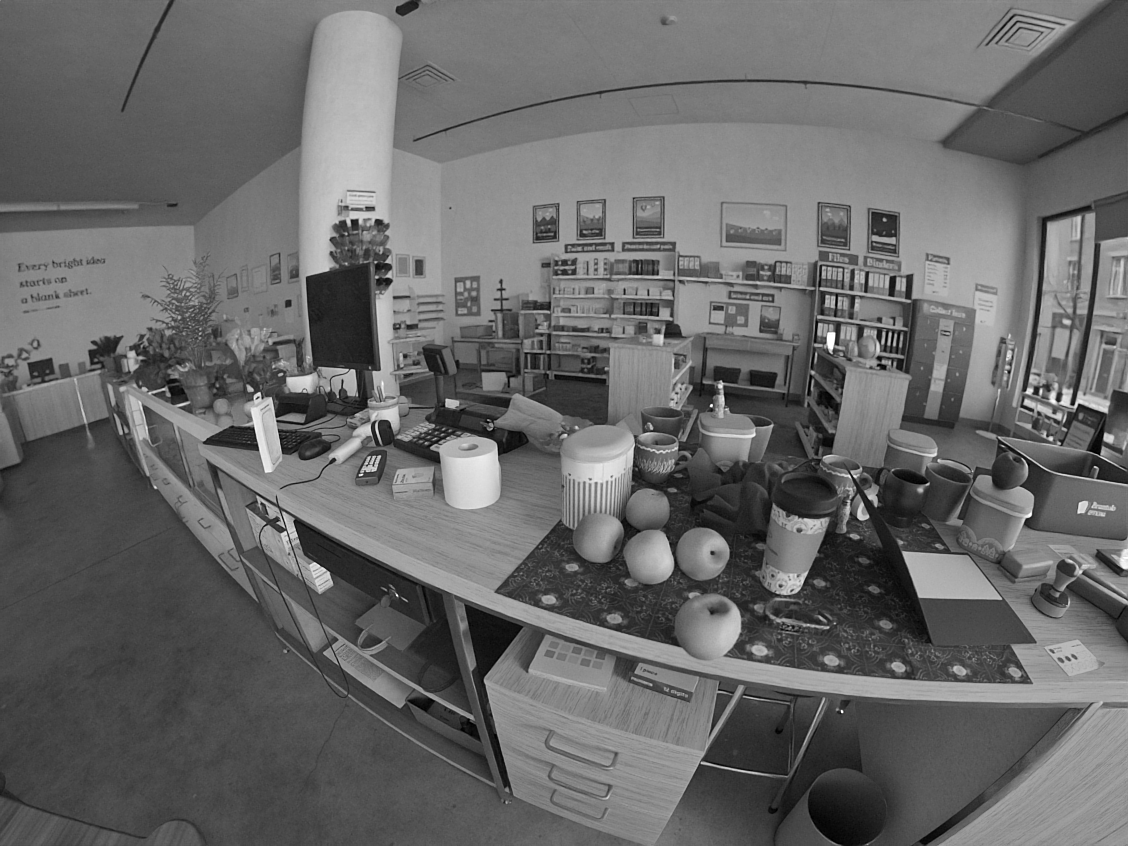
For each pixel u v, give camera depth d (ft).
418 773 2.923
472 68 11.272
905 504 1.848
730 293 17.903
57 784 1.259
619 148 17.776
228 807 1.970
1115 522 1.251
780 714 3.537
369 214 9.480
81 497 6.535
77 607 3.403
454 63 10.770
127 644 3.245
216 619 4.294
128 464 9.023
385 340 11.023
